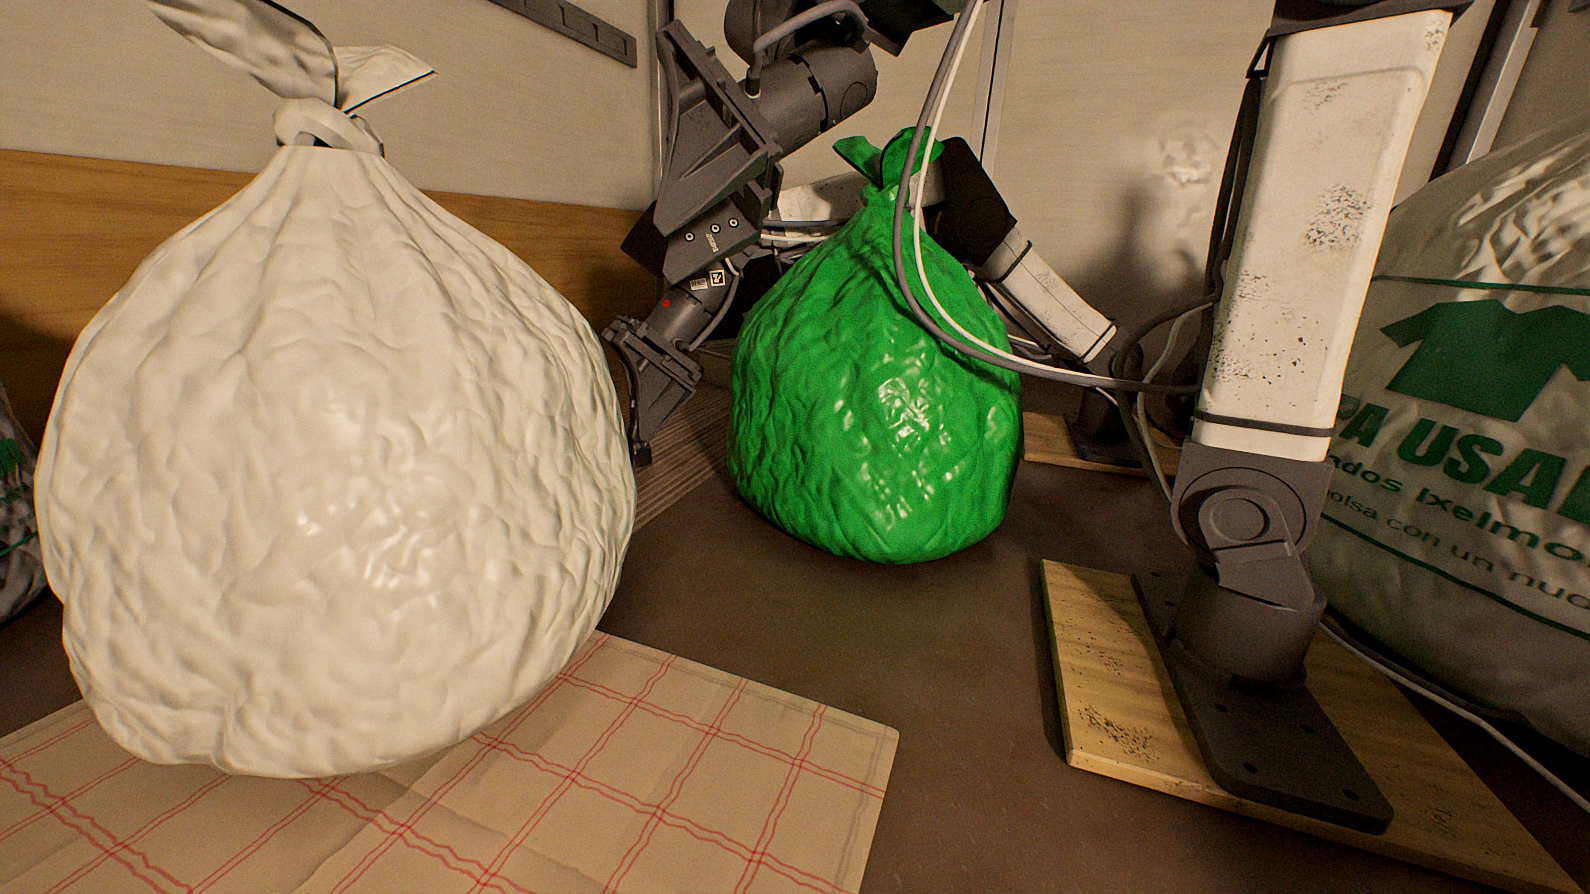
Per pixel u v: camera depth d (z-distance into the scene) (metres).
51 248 0.582
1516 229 0.340
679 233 0.421
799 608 0.412
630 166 1.405
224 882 0.226
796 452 0.462
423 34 0.897
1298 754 0.284
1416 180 1.028
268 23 0.243
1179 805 0.278
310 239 0.247
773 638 0.380
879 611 0.413
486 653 0.262
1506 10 0.928
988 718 0.324
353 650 0.230
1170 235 1.181
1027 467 0.698
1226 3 1.050
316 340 0.230
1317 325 0.274
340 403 0.226
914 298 0.439
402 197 0.293
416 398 0.247
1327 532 0.408
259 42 0.251
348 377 0.228
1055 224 1.249
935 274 0.461
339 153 0.275
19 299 0.568
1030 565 0.482
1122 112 1.151
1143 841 0.260
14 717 0.295
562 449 0.309
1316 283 0.271
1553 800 0.291
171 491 0.217
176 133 0.658
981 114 1.238
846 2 0.338
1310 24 0.246
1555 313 0.314
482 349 0.276
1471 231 0.364
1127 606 0.414
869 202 0.498
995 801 0.276
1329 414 0.277
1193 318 1.208
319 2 0.765
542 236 1.174
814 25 0.418
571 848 0.245
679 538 0.498
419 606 0.240
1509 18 0.919
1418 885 0.248
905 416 0.421
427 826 0.251
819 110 0.398
